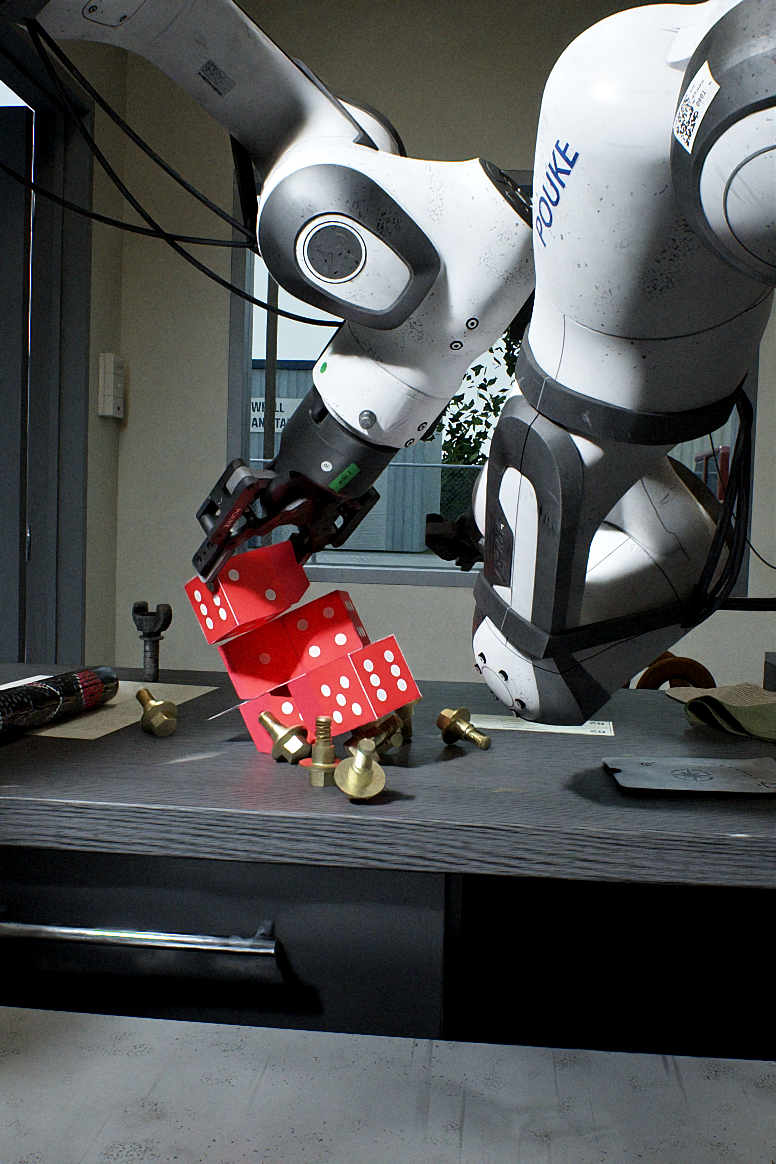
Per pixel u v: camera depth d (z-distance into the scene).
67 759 0.839
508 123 2.946
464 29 2.939
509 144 2.950
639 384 0.513
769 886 0.692
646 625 0.671
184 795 0.746
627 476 0.555
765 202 0.340
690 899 1.264
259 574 0.860
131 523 3.095
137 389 3.070
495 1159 0.541
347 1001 0.746
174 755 0.865
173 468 3.076
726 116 0.333
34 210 2.746
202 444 3.066
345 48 2.967
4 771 0.794
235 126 0.741
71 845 0.726
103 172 2.870
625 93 0.423
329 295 0.678
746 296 0.485
